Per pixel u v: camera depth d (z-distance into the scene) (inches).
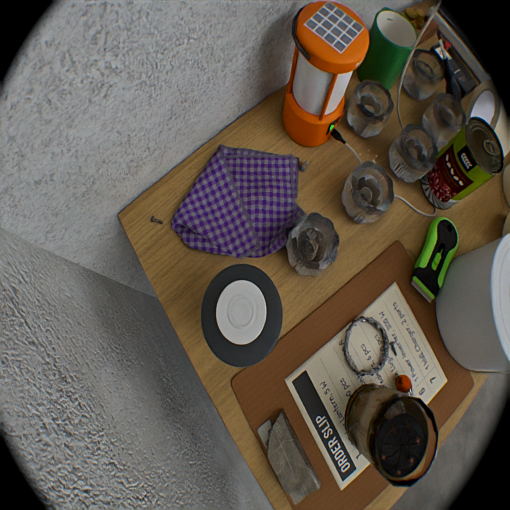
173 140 14.54
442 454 41.94
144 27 8.87
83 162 11.34
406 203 15.60
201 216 14.65
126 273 22.09
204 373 13.65
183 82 12.06
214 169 15.25
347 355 13.38
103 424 10.63
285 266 14.83
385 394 10.96
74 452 8.20
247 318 9.36
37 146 9.13
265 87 16.57
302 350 13.79
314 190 15.79
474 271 11.72
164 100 12.09
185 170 16.02
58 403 8.77
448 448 42.12
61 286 13.13
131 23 8.44
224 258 14.91
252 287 9.59
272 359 13.69
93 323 14.51
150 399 16.25
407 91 17.49
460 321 12.22
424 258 14.15
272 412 13.16
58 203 11.88
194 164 16.11
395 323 14.07
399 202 15.68
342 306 14.27
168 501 11.71
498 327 9.91
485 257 11.31
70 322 12.31
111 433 10.80
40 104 8.12
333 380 13.47
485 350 10.93
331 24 11.04
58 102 8.60
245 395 13.33
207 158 16.19
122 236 17.81
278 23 13.06
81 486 7.58
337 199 15.68
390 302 14.30
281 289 14.56
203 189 15.14
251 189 15.30
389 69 15.28
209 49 11.61
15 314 8.81
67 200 12.18
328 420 13.06
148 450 12.77
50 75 7.70
